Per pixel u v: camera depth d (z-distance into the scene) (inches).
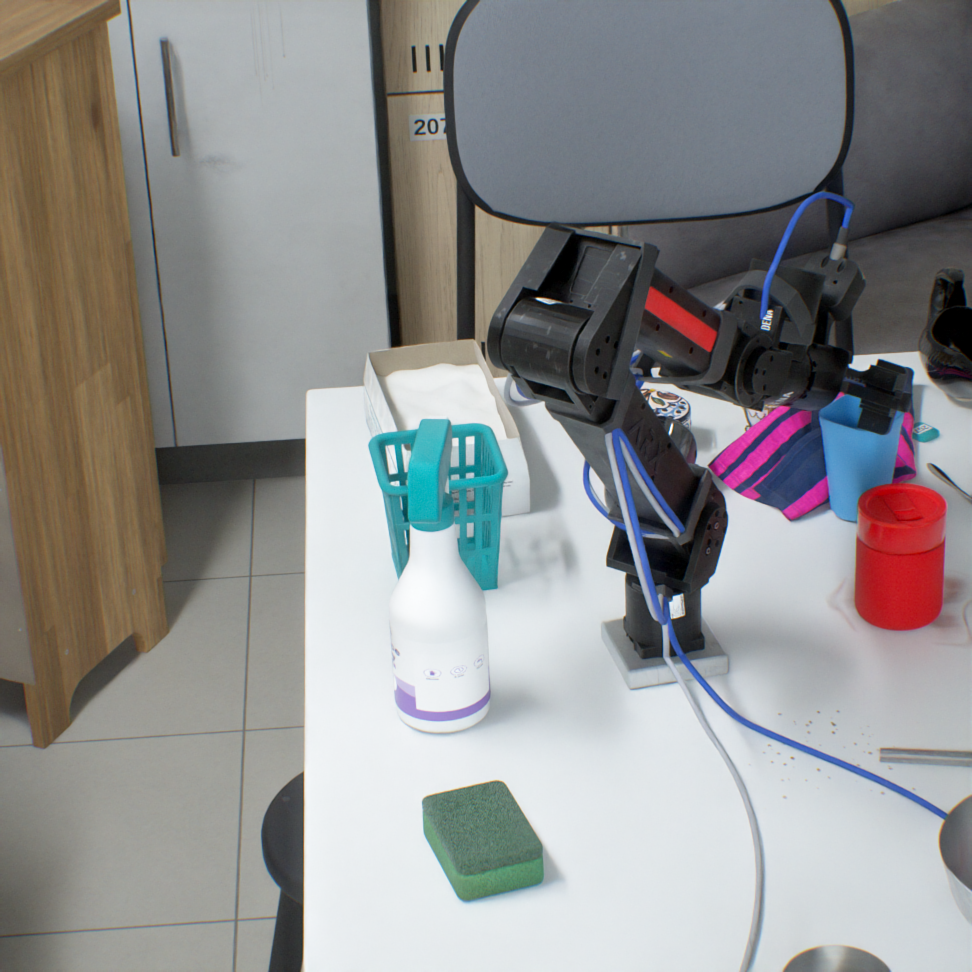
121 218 132.89
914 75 141.20
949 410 99.89
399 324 159.59
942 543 84.98
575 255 76.73
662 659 83.81
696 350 80.01
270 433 154.76
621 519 82.51
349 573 90.81
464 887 74.00
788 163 115.59
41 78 124.36
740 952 71.83
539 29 113.47
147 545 140.44
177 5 142.49
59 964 119.12
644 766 79.84
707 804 77.98
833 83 114.32
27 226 125.33
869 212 140.46
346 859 76.27
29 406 128.02
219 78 144.54
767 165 115.70
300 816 98.06
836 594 88.30
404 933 73.14
